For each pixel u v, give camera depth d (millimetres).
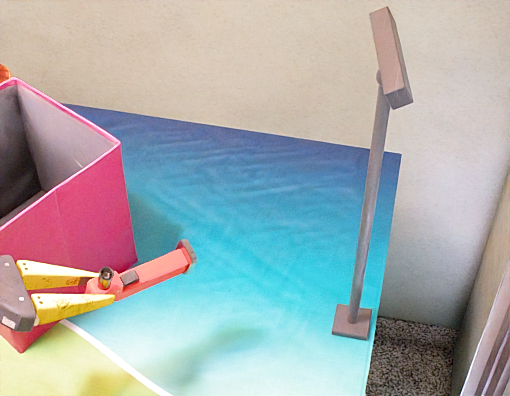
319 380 1260
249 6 1641
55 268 1054
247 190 1567
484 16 1540
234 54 1733
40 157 1457
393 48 945
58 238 1229
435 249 2013
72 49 1819
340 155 1642
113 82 1861
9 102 1379
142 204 1537
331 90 1744
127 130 1694
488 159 1780
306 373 1270
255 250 1456
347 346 1307
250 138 1678
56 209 1192
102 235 1315
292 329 1331
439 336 2240
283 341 1314
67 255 1268
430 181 1862
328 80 1727
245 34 1691
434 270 2067
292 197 1554
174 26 1716
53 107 1328
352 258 1444
